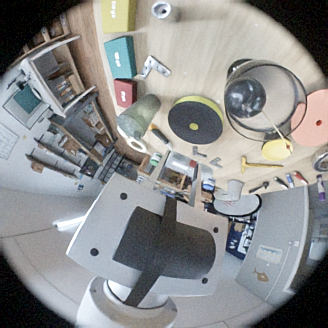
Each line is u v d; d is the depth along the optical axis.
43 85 0.383
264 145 0.153
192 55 0.107
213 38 0.065
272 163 0.219
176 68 0.142
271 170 0.244
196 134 0.260
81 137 1.978
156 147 0.494
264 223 1.286
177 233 0.054
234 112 0.063
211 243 0.052
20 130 0.488
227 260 2.051
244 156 0.273
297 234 0.485
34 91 0.384
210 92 0.163
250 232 2.473
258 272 0.687
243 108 0.053
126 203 0.071
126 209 0.069
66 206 1.608
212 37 0.064
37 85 0.334
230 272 1.303
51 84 0.649
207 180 0.527
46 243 0.475
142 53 0.124
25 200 0.636
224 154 0.318
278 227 0.925
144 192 0.081
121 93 0.223
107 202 0.067
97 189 3.778
